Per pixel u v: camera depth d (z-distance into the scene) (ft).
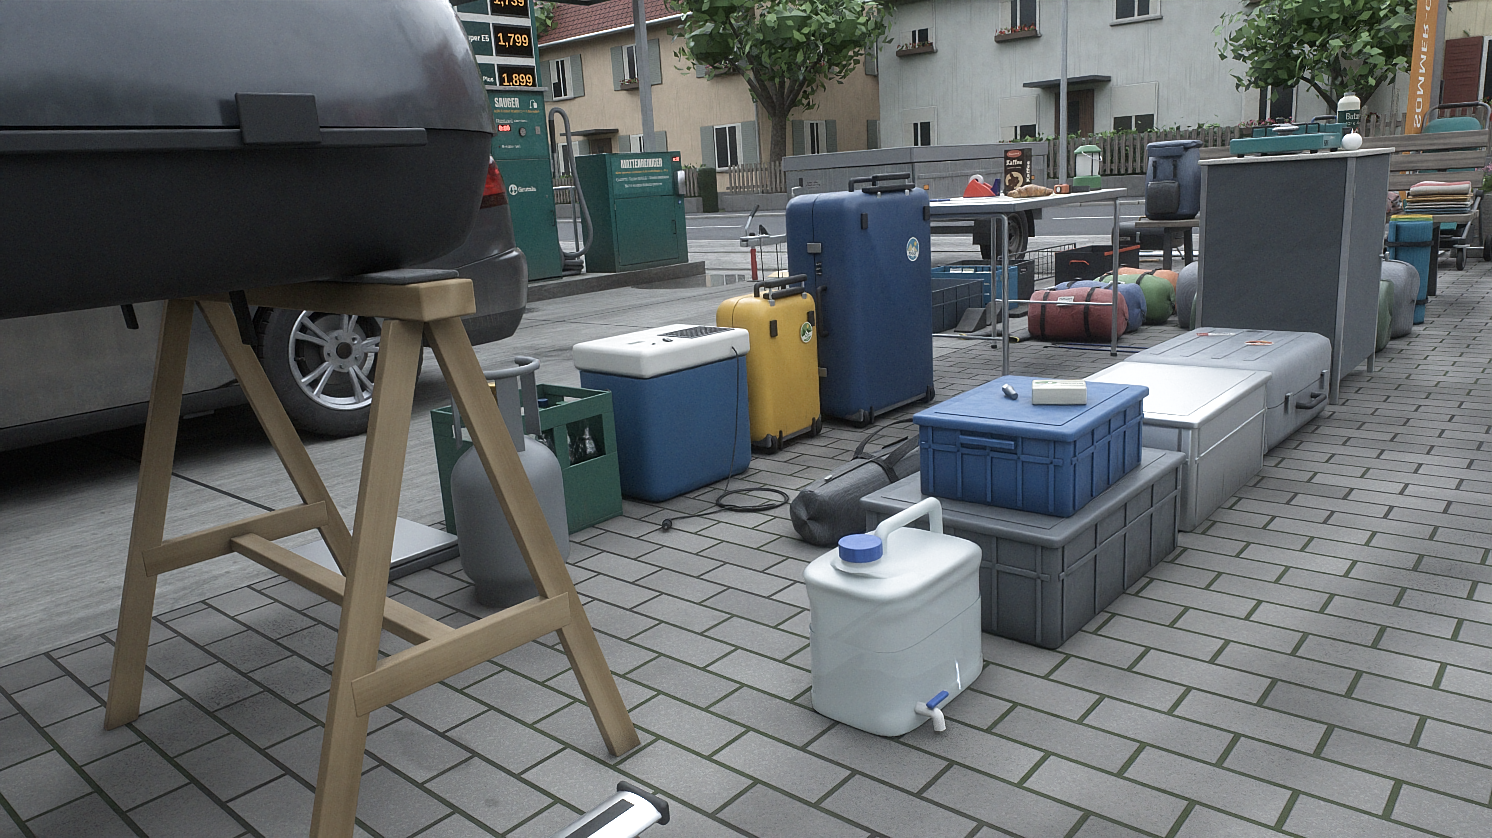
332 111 3.550
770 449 10.175
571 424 8.828
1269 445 9.013
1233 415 7.907
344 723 3.890
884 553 5.148
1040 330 15.563
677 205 29.931
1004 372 11.842
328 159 3.594
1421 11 20.762
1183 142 18.612
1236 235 11.032
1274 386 8.881
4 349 9.430
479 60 41.281
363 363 12.515
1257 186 10.793
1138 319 15.782
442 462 8.178
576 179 27.399
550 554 4.527
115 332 10.105
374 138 3.599
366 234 3.841
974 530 5.907
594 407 8.288
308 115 3.384
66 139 2.899
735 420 9.378
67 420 9.917
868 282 10.734
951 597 5.178
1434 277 17.440
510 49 42.321
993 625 5.978
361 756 3.958
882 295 10.961
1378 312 12.798
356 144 3.552
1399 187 17.391
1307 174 10.461
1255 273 10.988
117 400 10.211
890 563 5.033
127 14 3.041
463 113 4.142
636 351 8.548
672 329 9.630
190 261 3.332
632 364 8.577
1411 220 15.252
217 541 5.858
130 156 3.075
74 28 2.930
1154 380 8.498
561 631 4.637
